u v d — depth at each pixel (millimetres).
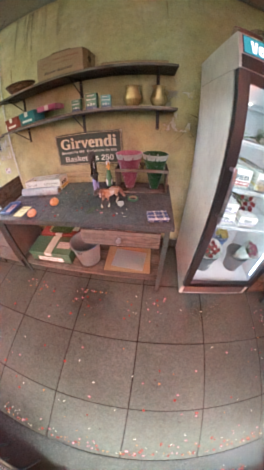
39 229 1912
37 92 780
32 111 787
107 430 558
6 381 706
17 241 1510
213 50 479
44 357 953
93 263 1400
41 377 820
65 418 594
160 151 1123
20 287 1440
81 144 1163
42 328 1143
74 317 1250
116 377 890
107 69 607
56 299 1372
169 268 1646
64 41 492
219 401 661
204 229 867
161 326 1195
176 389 799
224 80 406
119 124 1037
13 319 1162
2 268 1617
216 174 689
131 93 736
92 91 851
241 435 354
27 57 537
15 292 1388
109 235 1001
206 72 557
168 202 1099
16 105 874
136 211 1013
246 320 1136
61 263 1443
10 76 639
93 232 1001
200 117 845
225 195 675
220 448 318
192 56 564
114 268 1385
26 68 622
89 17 327
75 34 453
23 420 481
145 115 967
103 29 440
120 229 973
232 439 354
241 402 599
